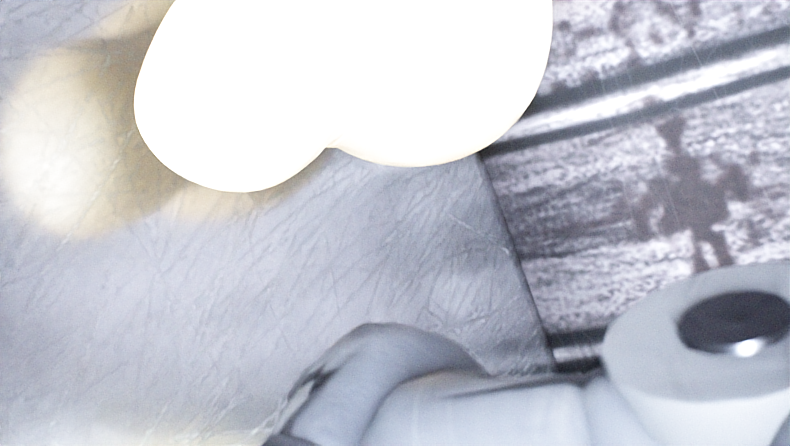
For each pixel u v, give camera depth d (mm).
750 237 351
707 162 350
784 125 333
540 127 378
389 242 319
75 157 233
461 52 247
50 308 221
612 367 59
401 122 256
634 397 56
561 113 371
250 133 220
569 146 374
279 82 221
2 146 219
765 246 350
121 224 240
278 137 223
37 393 215
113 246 237
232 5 223
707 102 343
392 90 249
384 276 314
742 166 344
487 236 364
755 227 349
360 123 253
